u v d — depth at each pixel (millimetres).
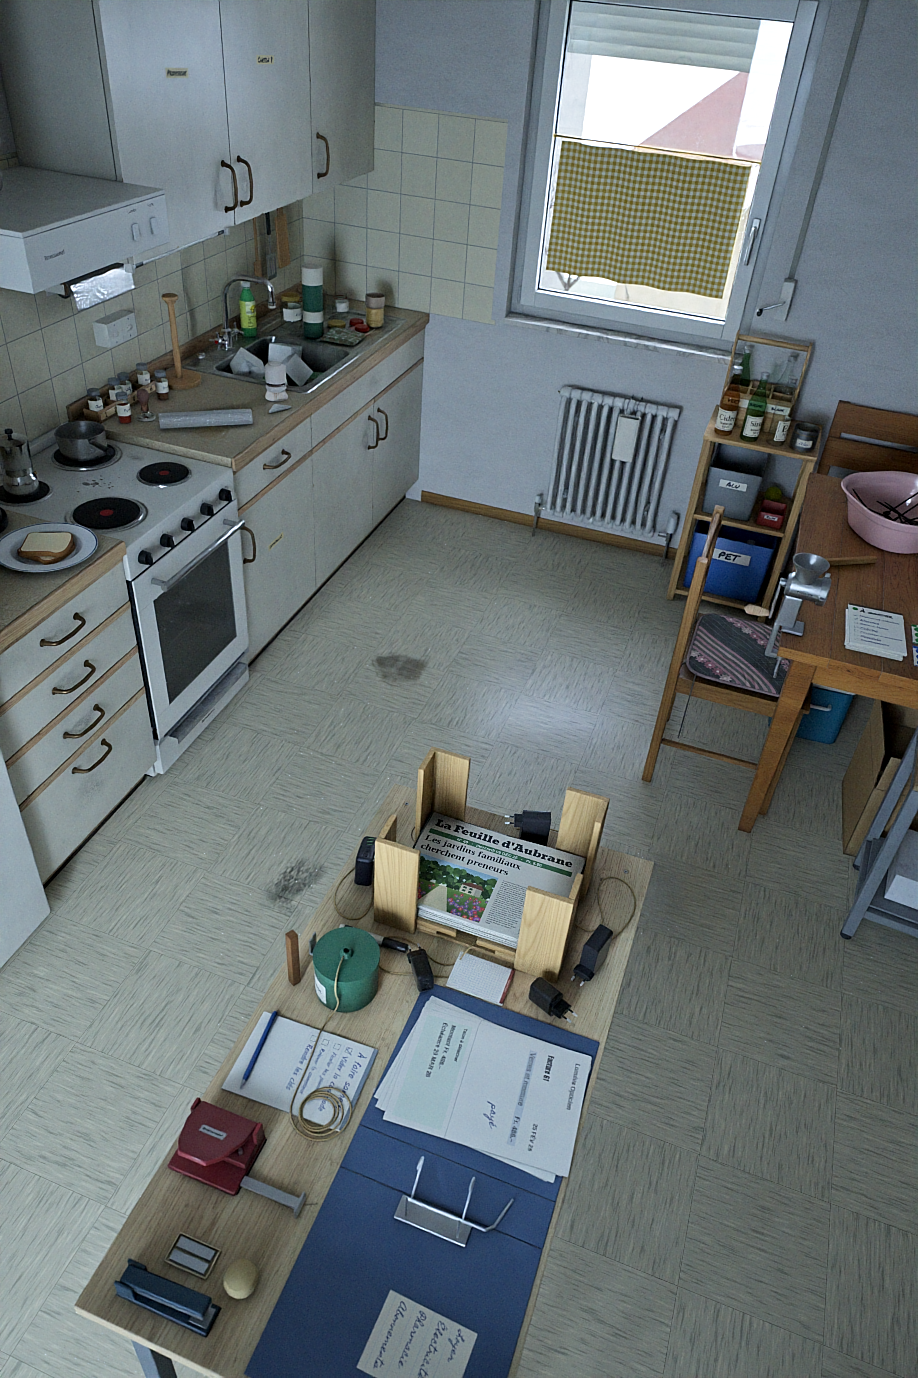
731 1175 2230
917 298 3521
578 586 4212
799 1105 2378
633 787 3233
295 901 2766
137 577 2636
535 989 1674
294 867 2864
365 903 1849
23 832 2413
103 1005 2465
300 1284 1325
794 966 2704
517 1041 1634
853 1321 2008
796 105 3374
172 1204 1398
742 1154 2271
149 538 2640
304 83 3260
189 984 2530
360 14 3490
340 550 3981
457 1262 1360
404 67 3667
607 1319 1980
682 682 2984
